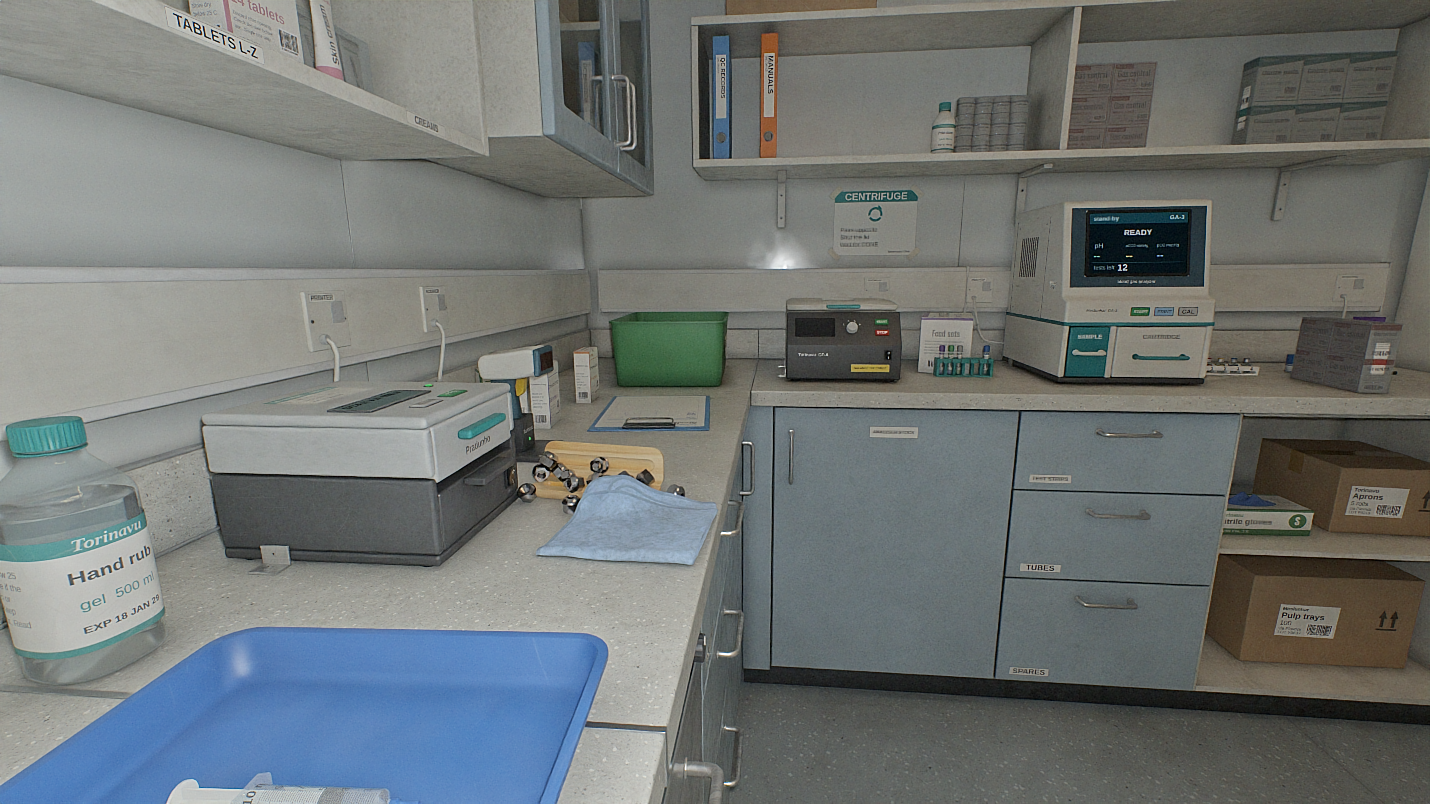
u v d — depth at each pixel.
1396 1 1.597
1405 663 1.757
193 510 0.712
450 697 0.441
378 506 0.624
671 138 2.037
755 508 1.665
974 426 1.560
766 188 2.035
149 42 0.468
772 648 1.749
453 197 1.283
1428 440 1.740
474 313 1.303
